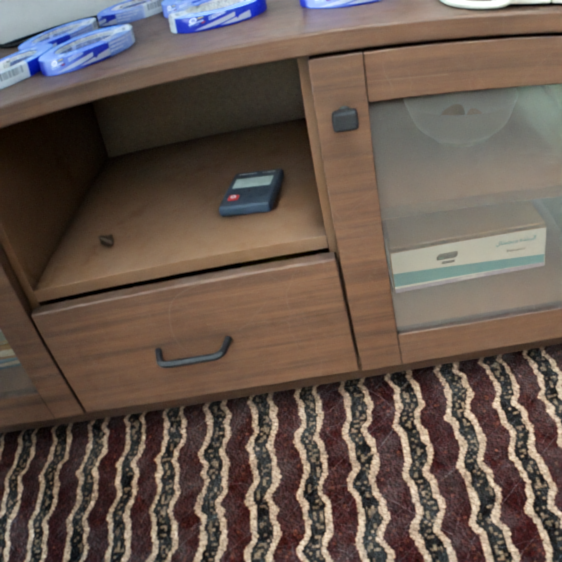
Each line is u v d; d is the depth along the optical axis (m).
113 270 0.666
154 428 0.825
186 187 0.816
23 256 0.619
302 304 0.740
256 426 0.838
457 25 0.571
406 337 0.816
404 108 0.959
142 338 0.705
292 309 0.741
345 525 0.724
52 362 0.686
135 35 0.618
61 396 0.724
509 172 0.788
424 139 0.866
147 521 0.706
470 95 0.903
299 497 0.752
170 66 0.515
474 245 0.927
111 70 0.507
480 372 0.925
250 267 0.700
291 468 0.786
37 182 0.663
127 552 0.667
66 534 0.674
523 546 0.708
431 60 0.588
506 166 0.801
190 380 0.769
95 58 0.537
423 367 0.931
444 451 0.814
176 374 0.756
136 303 0.672
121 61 0.529
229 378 0.784
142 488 0.744
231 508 0.732
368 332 0.795
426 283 0.945
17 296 0.613
